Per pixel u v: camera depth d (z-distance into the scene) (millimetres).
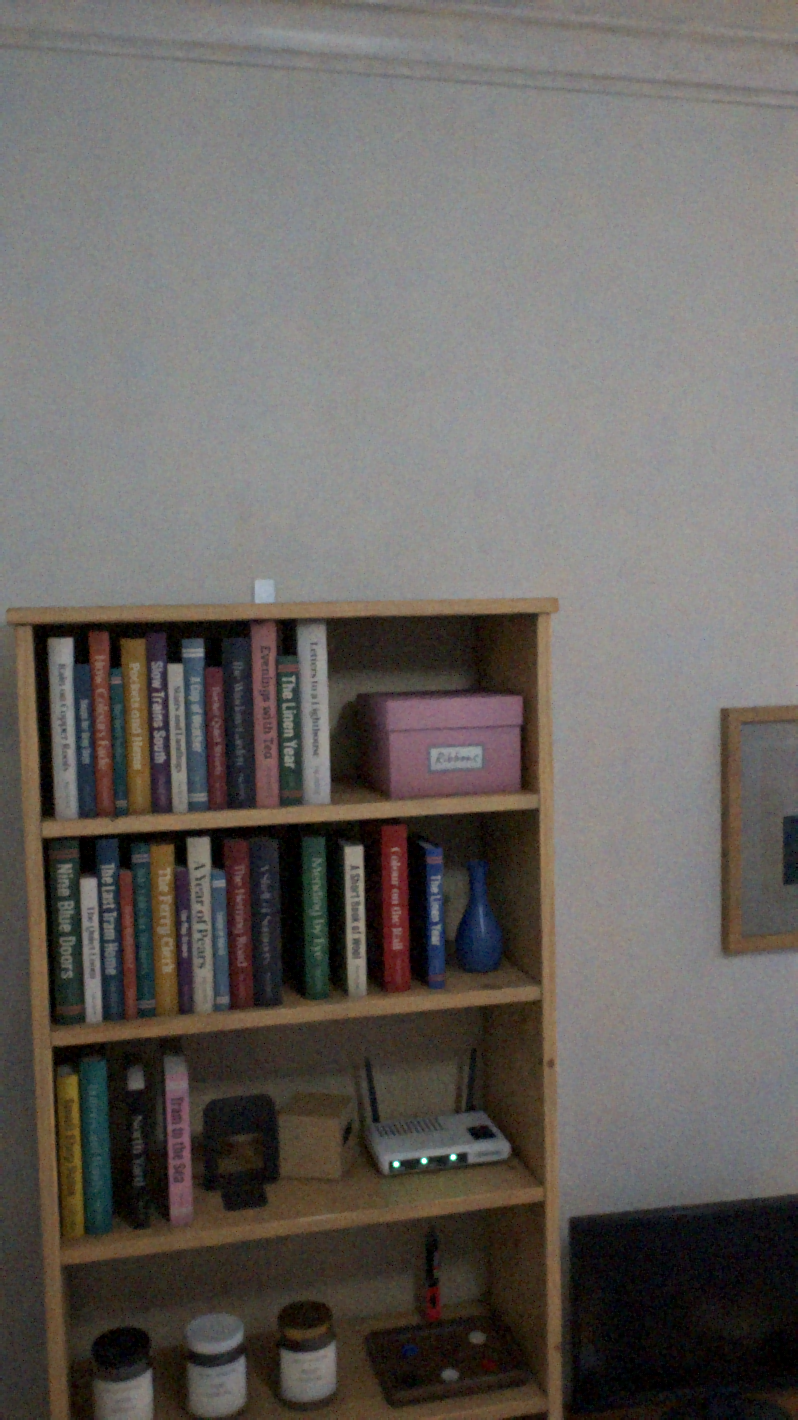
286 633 1717
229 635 1848
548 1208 1731
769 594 2077
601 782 2031
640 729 2041
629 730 2036
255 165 1841
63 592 1819
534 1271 1788
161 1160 1844
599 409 1988
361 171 1877
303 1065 1918
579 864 2032
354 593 1917
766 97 2002
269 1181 1757
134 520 1835
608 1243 1918
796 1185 2164
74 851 1575
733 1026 2116
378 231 1889
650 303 1995
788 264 2046
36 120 1768
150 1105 1868
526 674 1721
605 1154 2077
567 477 1983
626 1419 2017
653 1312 1938
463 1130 1843
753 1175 2144
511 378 1951
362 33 1834
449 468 1938
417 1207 1690
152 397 1829
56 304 1790
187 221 1824
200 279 1834
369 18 1823
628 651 2027
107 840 1580
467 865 1780
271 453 1874
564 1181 2063
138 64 1794
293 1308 1782
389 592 1930
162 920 1603
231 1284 1915
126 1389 1670
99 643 1561
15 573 1802
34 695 1530
